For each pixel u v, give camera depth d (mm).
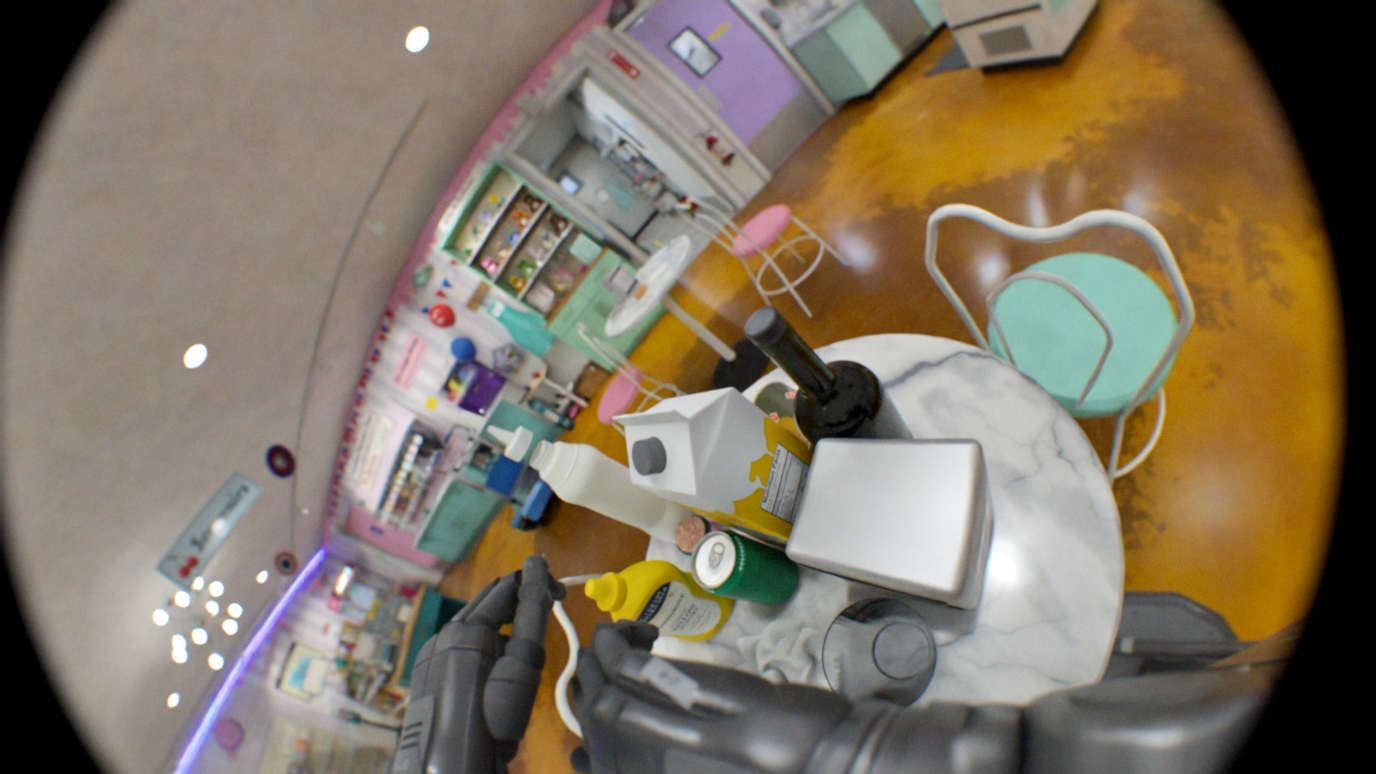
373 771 2441
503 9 1412
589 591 303
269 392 1851
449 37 1302
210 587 1502
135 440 630
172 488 976
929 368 342
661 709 95
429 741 81
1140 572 292
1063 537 163
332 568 4613
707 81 2641
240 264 1069
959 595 128
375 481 4102
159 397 773
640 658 112
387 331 3180
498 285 3071
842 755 57
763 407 445
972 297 980
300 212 1311
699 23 2303
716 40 2418
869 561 175
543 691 1601
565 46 2221
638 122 2857
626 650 122
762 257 2412
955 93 1476
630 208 7542
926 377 341
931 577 142
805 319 1687
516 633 142
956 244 1121
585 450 411
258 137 744
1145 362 242
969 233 1083
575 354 3830
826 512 216
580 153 6674
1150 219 426
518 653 132
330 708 2824
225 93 446
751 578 286
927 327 1095
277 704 2202
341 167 1393
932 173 1397
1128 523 360
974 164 1173
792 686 92
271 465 1889
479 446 4158
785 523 278
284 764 1594
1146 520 324
